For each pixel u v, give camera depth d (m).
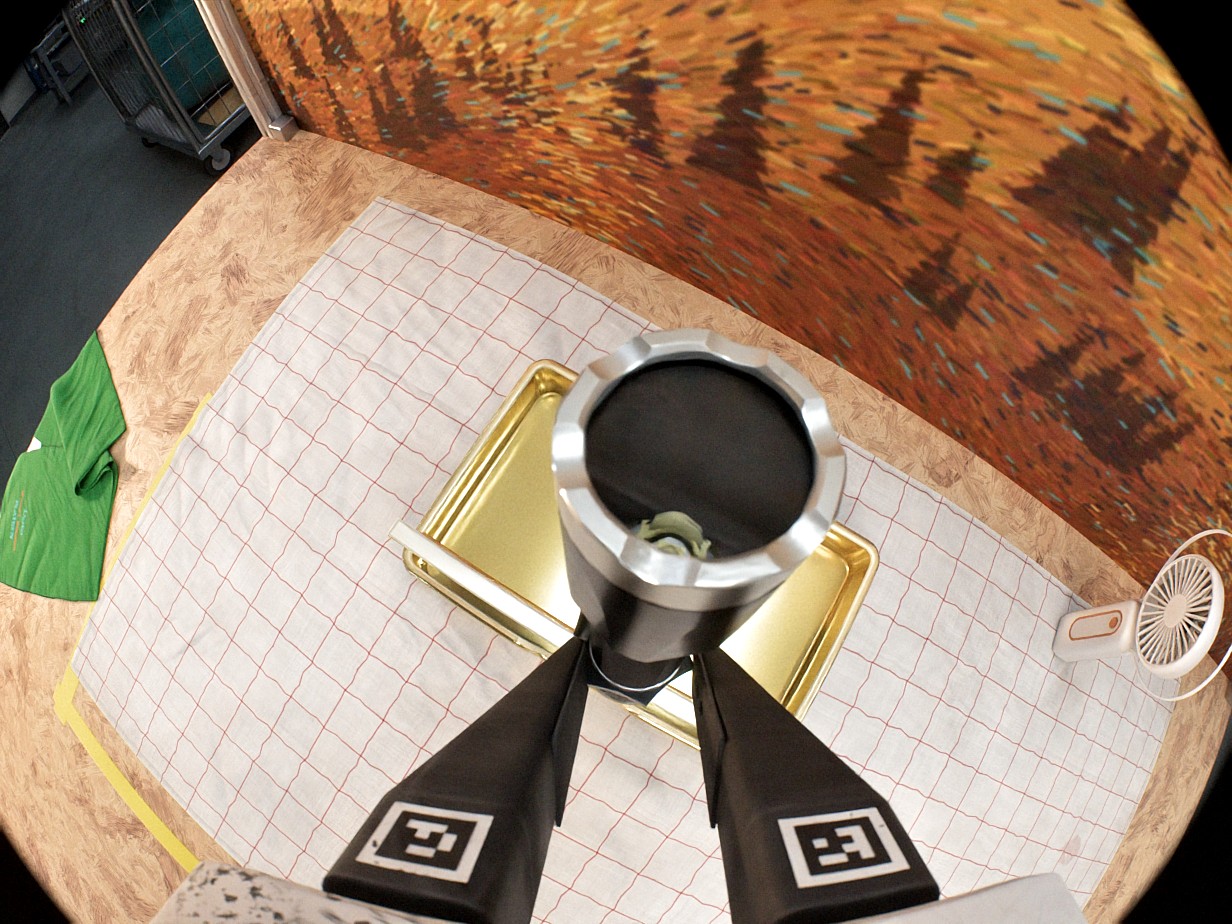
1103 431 0.332
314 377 0.500
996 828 0.358
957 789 0.375
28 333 1.405
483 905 0.054
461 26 0.360
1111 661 0.398
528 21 0.331
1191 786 0.320
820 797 0.072
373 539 0.450
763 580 0.056
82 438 0.473
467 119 0.468
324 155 0.600
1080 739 0.376
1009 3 0.151
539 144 0.456
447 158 0.541
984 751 0.384
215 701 0.405
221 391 0.498
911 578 0.437
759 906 0.056
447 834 0.066
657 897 0.360
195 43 1.218
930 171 0.276
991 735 0.389
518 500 0.455
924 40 0.205
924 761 0.387
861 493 0.461
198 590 0.436
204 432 0.484
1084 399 0.326
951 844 0.358
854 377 0.495
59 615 0.421
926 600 0.430
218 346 0.516
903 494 0.460
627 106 0.369
